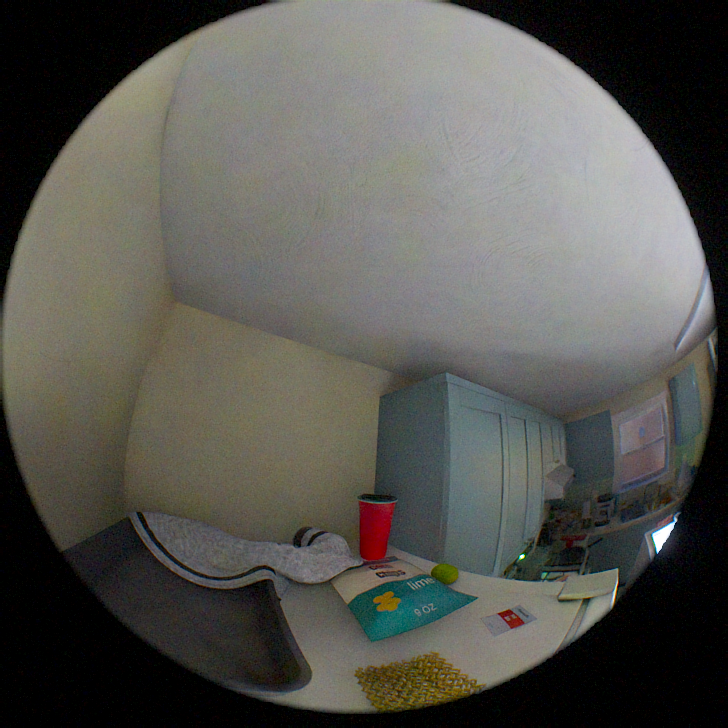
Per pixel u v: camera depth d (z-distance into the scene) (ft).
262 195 0.935
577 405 4.991
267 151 0.706
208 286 1.602
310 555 0.919
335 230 1.163
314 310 1.880
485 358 2.436
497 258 1.181
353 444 2.319
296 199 0.975
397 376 3.021
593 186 0.466
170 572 0.419
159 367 1.514
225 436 1.676
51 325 0.231
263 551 0.759
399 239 1.188
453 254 1.228
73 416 0.413
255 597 0.541
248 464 1.691
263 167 0.784
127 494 0.890
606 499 2.439
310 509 1.800
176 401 1.523
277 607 0.396
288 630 0.273
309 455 2.028
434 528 1.382
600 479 3.313
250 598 0.523
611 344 1.727
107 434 0.781
